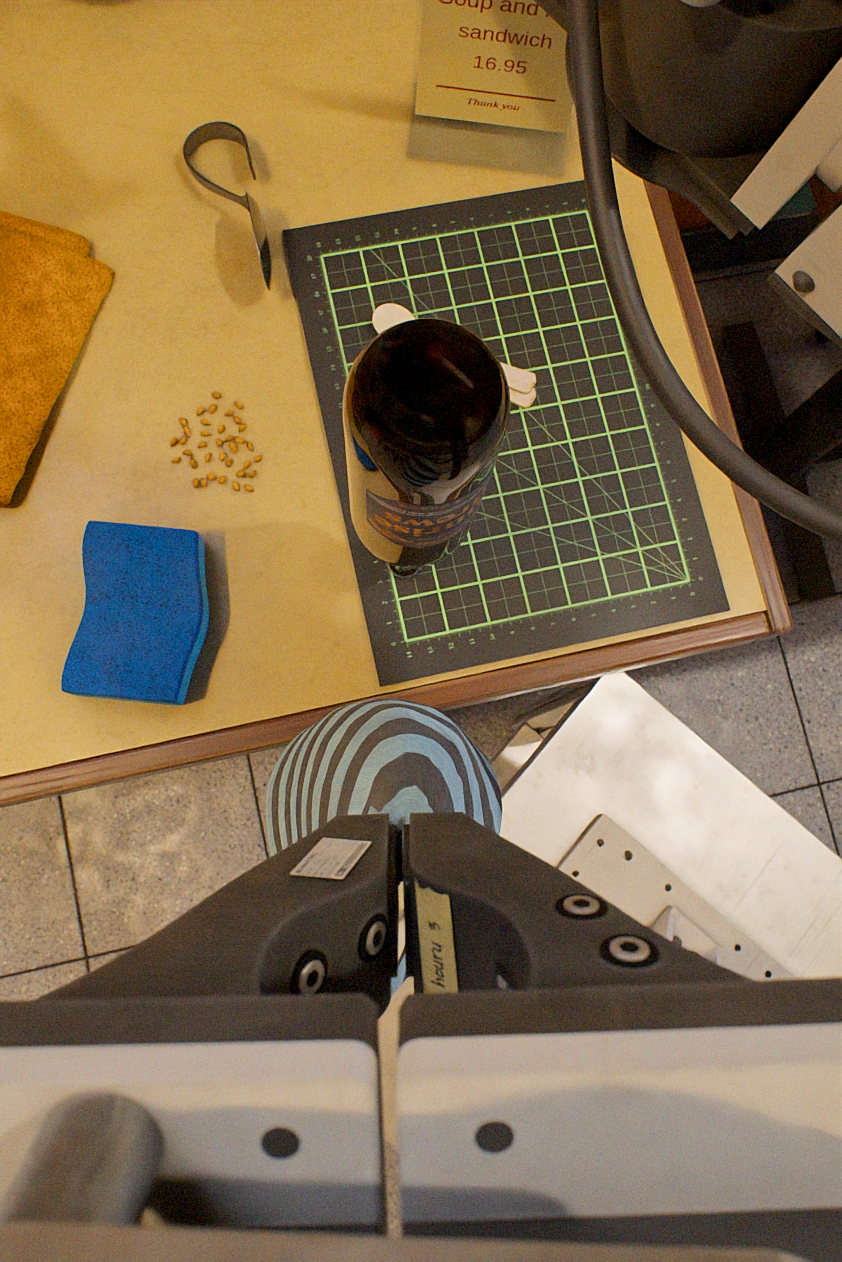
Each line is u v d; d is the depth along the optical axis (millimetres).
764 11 171
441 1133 64
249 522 539
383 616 531
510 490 548
